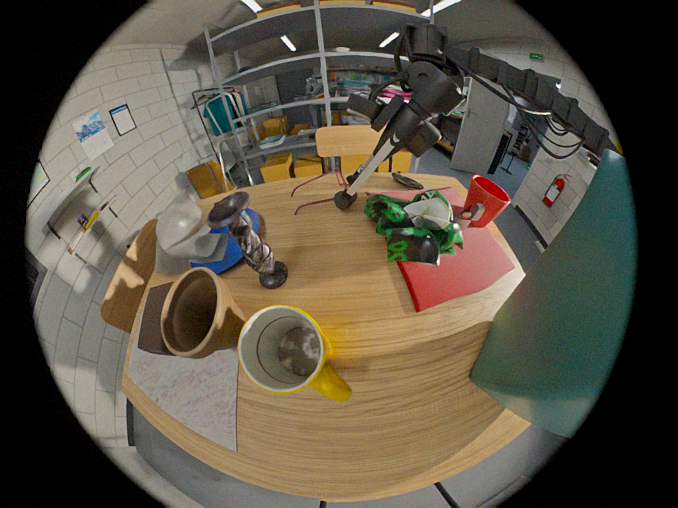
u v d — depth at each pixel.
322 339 0.115
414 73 0.104
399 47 0.083
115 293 0.175
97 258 0.410
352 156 1.458
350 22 0.499
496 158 1.747
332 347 0.189
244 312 0.225
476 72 0.081
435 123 2.866
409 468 0.062
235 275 0.269
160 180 1.094
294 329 0.201
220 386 0.146
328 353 0.133
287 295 0.241
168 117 0.924
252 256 0.193
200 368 0.159
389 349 0.179
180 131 1.194
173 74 0.649
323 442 0.105
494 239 0.262
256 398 0.143
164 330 0.110
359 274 0.253
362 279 0.248
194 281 0.169
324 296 0.236
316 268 0.267
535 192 0.962
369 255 0.274
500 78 0.063
